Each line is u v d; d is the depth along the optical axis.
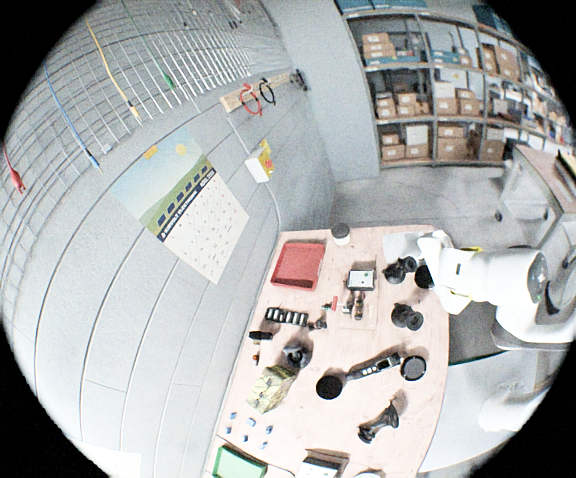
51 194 0.128
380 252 0.644
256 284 0.741
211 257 0.536
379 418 0.292
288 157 1.076
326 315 0.579
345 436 0.286
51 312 0.105
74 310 0.161
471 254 0.208
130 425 0.148
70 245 0.176
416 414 0.250
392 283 0.546
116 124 0.245
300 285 0.690
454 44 1.072
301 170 1.261
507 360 0.177
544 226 0.563
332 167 2.119
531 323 0.074
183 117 0.424
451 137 1.418
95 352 0.175
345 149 1.876
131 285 0.303
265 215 0.828
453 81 1.549
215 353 0.497
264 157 0.713
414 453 0.149
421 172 1.811
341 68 1.176
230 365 0.546
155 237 0.373
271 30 0.899
